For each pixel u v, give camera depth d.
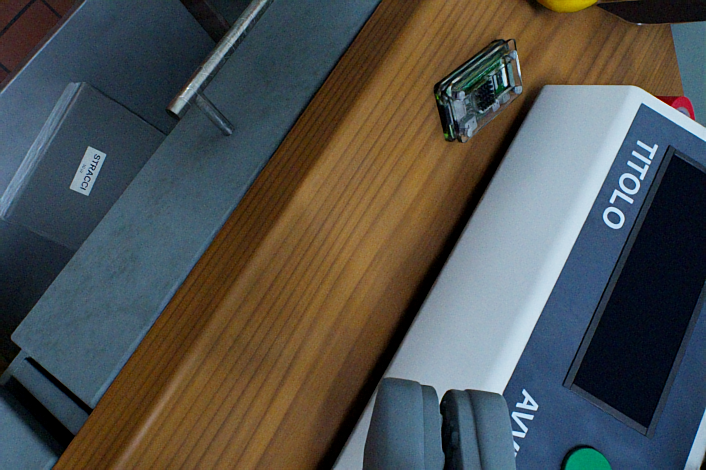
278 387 0.303
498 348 0.311
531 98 0.427
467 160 0.385
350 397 0.344
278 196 0.298
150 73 0.892
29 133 0.790
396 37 0.327
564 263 0.326
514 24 0.395
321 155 0.300
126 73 0.867
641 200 0.343
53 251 0.838
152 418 0.255
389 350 0.362
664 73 0.599
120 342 0.301
